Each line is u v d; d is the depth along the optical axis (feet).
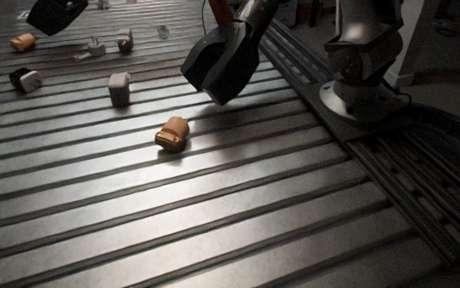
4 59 2.103
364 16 1.273
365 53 1.196
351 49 1.234
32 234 0.990
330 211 1.069
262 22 1.544
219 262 0.948
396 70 6.458
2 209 1.070
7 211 1.063
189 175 1.225
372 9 1.276
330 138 1.407
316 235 0.991
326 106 1.456
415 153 1.303
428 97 6.247
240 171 1.226
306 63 1.934
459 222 1.004
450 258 0.886
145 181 1.180
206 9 3.094
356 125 1.367
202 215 1.053
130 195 1.123
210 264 0.938
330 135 1.419
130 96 1.698
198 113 1.563
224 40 1.427
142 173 1.215
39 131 1.435
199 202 1.138
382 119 1.384
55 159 1.279
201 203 1.095
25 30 2.592
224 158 1.288
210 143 1.368
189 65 1.441
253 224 1.024
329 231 1.004
